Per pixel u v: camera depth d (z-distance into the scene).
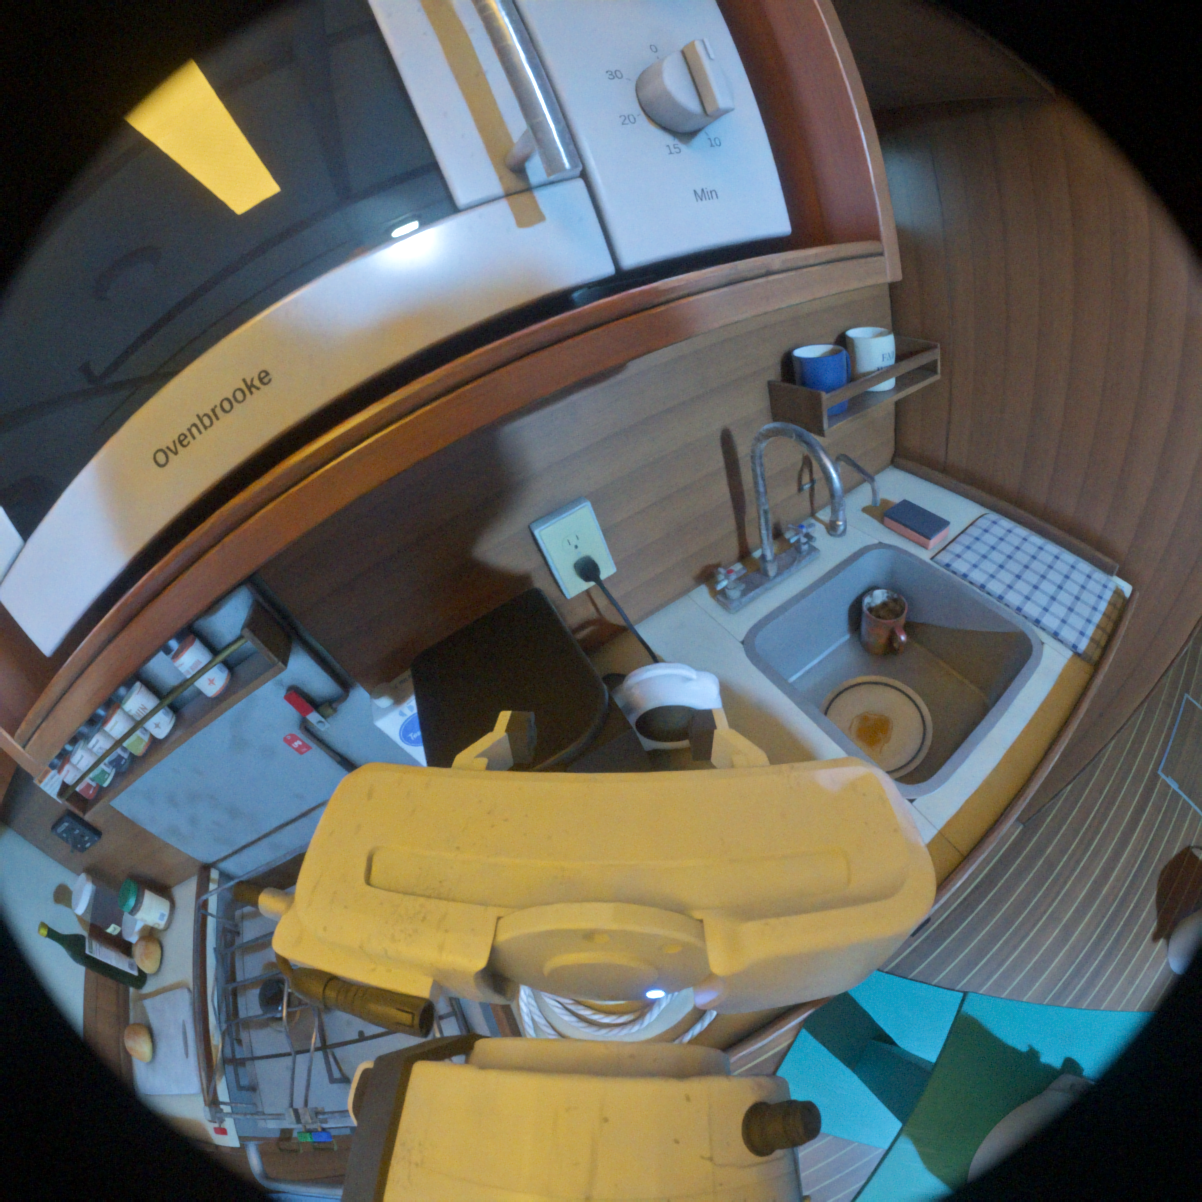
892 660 0.724
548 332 0.128
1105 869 0.642
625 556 0.678
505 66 0.074
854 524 0.768
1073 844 0.756
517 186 0.127
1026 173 0.262
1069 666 0.416
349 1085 0.317
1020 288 0.405
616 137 0.127
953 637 0.632
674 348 0.537
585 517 0.581
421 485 0.494
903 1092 0.346
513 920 0.091
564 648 0.388
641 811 0.130
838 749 0.490
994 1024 0.208
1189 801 0.554
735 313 0.150
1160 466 0.320
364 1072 0.074
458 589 0.584
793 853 0.111
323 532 0.465
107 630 0.099
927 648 0.703
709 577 0.781
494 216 0.131
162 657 0.418
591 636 0.730
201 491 0.132
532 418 0.512
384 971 0.089
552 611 0.431
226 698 0.429
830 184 0.154
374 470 0.127
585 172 0.135
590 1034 0.333
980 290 0.472
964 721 0.588
